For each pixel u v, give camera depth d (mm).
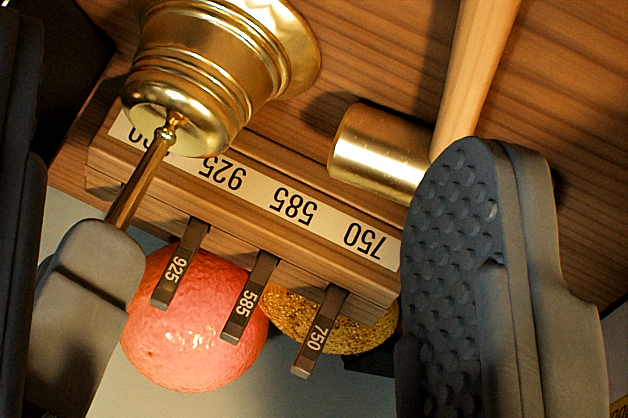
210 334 572
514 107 405
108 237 389
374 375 651
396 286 482
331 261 482
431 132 430
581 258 472
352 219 489
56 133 461
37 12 447
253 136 496
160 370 583
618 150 399
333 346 571
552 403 143
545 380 145
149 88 406
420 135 427
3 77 136
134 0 439
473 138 167
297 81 437
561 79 380
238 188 486
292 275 507
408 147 424
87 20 468
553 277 154
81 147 583
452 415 156
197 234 497
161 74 406
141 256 392
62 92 461
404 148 424
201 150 424
